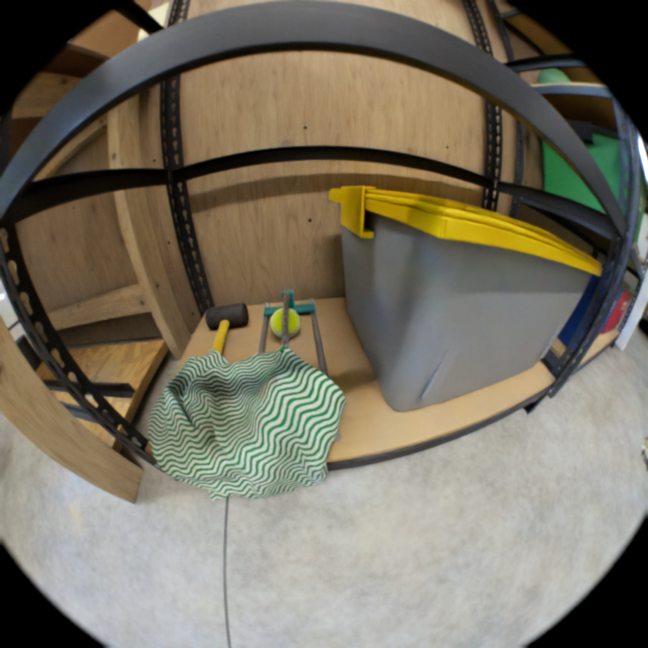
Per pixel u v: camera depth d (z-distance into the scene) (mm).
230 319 480
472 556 157
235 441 250
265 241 536
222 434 261
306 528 258
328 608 133
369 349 383
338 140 387
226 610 112
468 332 198
